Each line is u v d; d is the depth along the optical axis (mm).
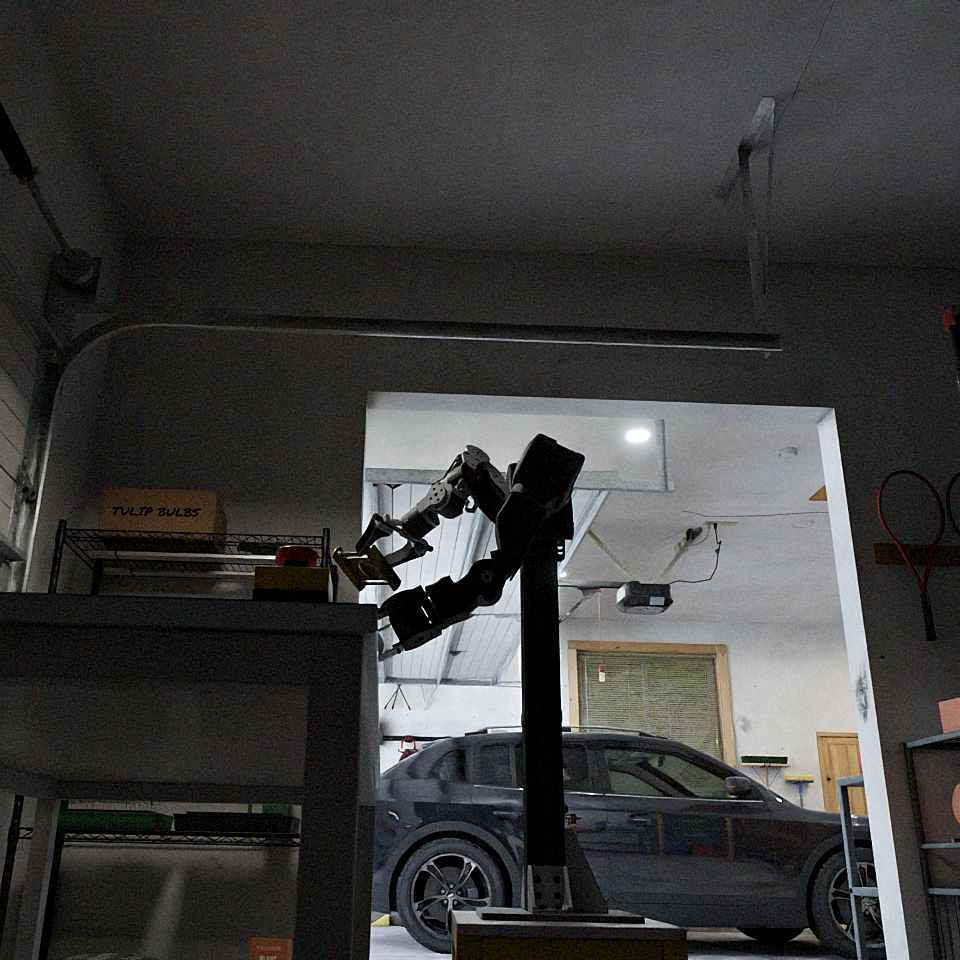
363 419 3645
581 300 3859
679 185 3529
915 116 3185
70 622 733
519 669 8993
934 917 3099
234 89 3132
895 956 3164
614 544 7451
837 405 3743
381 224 3779
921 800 3247
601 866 6222
